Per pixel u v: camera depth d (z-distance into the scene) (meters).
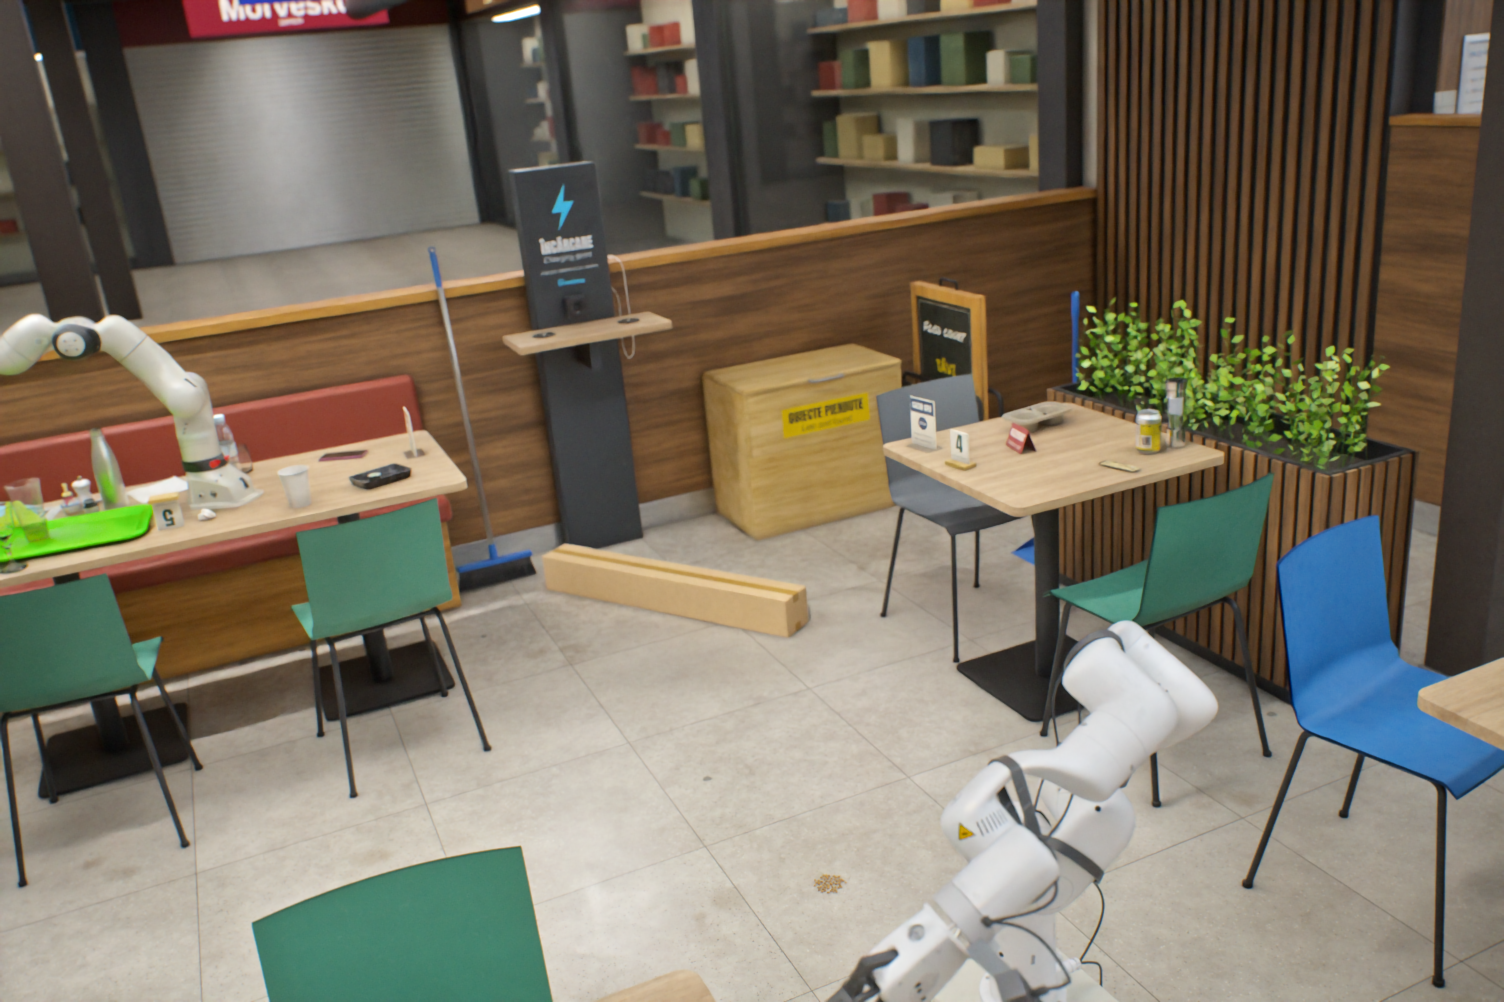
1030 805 1.475
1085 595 3.323
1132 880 2.907
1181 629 3.919
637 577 4.569
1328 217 4.736
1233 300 5.266
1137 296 5.804
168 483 4.042
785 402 5.026
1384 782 3.182
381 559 3.435
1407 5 4.299
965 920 1.364
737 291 5.294
